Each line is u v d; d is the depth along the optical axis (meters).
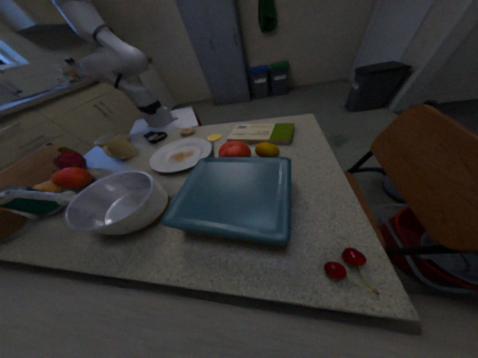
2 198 0.322
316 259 0.226
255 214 0.222
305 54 2.219
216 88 2.411
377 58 1.758
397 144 0.409
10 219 0.357
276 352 0.111
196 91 2.856
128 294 0.223
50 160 0.635
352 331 0.165
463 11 0.966
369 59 1.895
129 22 2.075
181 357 0.096
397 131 0.414
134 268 0.266
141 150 0.573
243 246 0.258
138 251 0.287
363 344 0.137
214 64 2.117
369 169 0.936
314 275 0.213
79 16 0.511
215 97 2.547
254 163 0.302
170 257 0.268
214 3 1.612
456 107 1.447
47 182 0.466
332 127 1.582
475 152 0.259
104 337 0.109
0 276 0.255
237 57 2.021
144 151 0.563
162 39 2.208
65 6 0.494
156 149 0.557
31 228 0.383
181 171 0.437
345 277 0.201
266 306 0.230
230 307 0.208
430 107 0.342
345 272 0.194
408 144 0.379
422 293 0.634
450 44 1.100
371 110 1.674
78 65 2.006
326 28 1.962
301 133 0.462
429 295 0.627
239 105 2.481
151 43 2.262
